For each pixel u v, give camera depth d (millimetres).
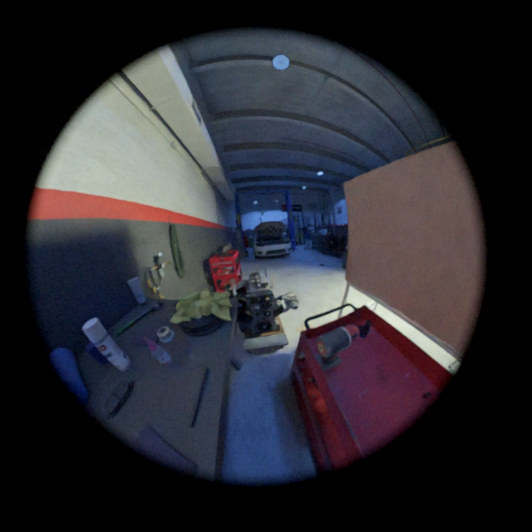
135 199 495
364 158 2917
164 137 546
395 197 223
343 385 123
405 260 228
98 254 226
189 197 1462
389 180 218
